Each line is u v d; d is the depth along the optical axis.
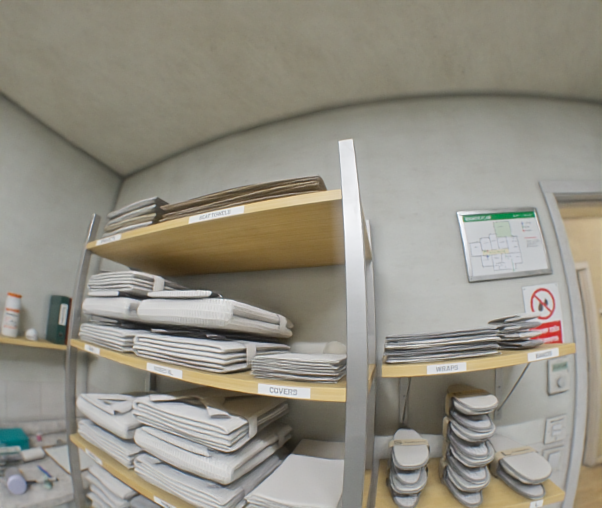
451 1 0.510
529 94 0.770
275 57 0.820
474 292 0.692
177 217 0.626
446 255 0.753
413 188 0.852
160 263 0.878
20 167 0.814
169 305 0.546
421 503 0.374
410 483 0.381
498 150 0.777
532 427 0.496
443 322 0.701
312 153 1.036
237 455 0.444
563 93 0.684
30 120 0.819
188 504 0.388
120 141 1.188
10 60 0.490
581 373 0.469
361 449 0.321
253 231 0.600
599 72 0.492
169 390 0.930
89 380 1.124
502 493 0.320
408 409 0.658
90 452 0.481
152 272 1.019
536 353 0.359
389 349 0.524
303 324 0.841
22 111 0.759
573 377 0.487
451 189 0.804
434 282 0.744
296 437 0.732
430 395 0.649
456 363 0.414
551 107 0.727
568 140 0.670
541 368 0.544
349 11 0.621
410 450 0.463
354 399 0.349
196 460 0.413
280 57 0.821
